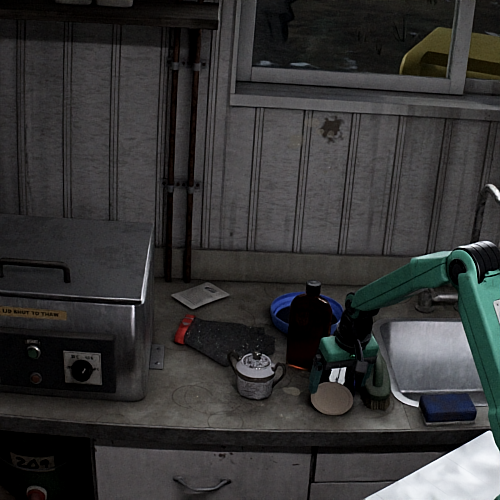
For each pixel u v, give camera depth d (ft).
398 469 5.865
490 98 7.694
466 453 5.449
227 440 5.468
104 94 6.827
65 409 5.370
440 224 7.630
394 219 7.543
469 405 5.805
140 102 6.894
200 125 7.029
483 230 7.714
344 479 5.824
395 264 7.604
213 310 6.909
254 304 7.086
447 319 7.170
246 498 5.756
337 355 5.429
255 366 5.766
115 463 5.513
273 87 7.269
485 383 4.301
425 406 5.761
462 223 7.660
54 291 5.255
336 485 5.828
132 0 6.216
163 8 6.288
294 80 7.388
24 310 5.243
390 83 7.524
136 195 7.130
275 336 6.645
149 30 6.727
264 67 7.320
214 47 6.833
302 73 7.380
